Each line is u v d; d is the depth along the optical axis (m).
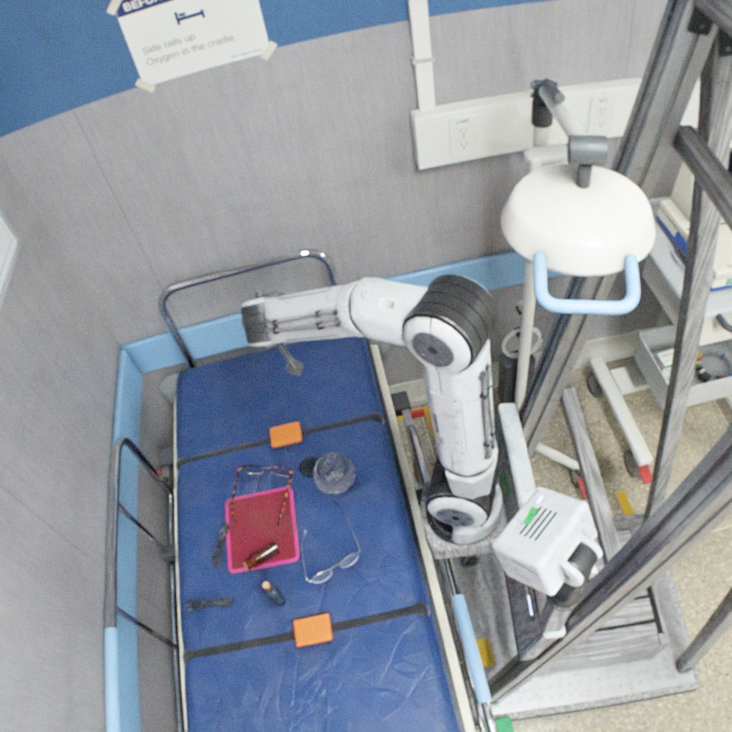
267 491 1.492
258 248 1.692
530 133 1.480
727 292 1.405
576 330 0.991
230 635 1.309
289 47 1.242
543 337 2.247
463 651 1.580
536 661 1.148
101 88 1.218
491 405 0.909
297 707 1.203
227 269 1.570
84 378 1.571
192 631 1.322
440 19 1.244
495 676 1.432
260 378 1.700
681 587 1.845
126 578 1.502
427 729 1.148
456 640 1.697
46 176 1.358
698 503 0.610
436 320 0.737
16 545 1.091
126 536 1.567
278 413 1.624
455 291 0.754
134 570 1.563
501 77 1.387
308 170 1.519
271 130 1.405
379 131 1.463
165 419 2.175
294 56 1.262
